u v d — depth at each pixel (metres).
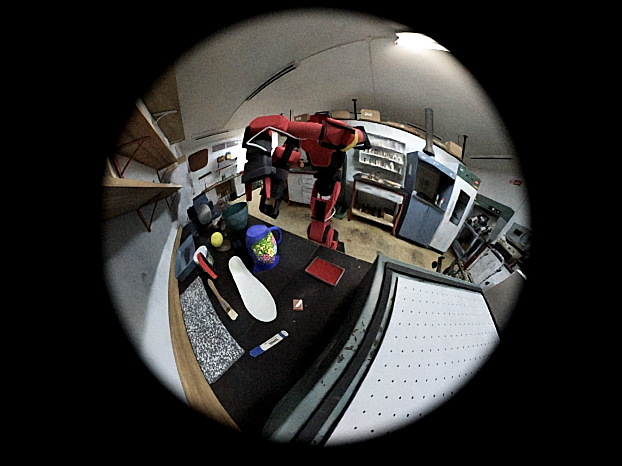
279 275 0.308
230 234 0.454
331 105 1.408
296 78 0.400
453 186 0.466
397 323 0.070
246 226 0.508
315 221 0.815
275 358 0.091
